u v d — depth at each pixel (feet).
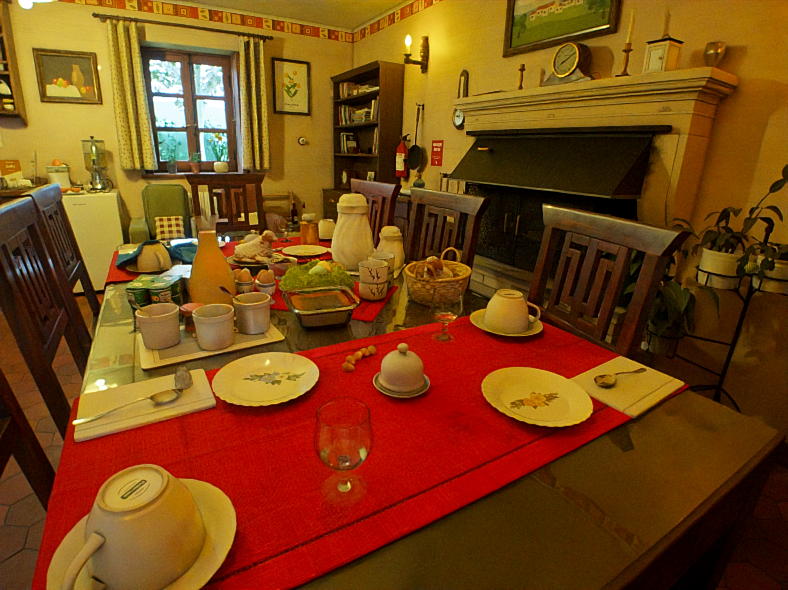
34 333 2.879
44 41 10.381
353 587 1.398
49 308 3.643
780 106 4.978
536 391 2.580
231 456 1.962
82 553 1.184
